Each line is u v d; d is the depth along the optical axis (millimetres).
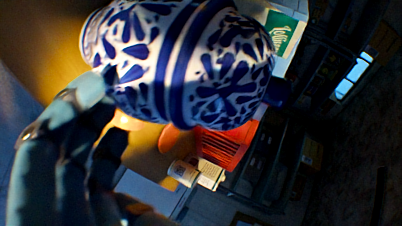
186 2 80
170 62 79
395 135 815
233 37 78
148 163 409
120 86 91
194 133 690
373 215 677
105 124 74
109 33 78
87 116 65
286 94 99
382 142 998
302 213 1951
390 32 701
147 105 99
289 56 312
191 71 84
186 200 1623
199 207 2135
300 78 2296
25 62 85
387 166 809
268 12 137
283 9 239
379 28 780
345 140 1803
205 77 83
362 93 1653
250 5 143
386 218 535
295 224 1875
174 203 1598
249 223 1961
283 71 352
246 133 554
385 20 819
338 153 1869
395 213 463
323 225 1371
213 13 79
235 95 85
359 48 1092
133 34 76
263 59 83
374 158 1054
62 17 101
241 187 2266
